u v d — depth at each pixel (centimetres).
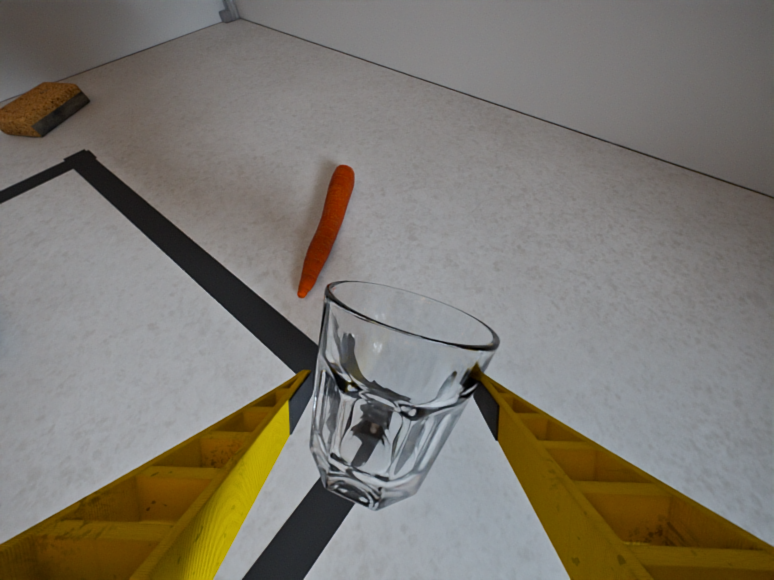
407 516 17.5
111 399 21.5
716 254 27.3
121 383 22.1
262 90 46.4
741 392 20.8
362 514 17.6
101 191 34.1
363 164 35.7
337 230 28.3
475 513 17.5
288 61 51.9
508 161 35.4
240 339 23.8
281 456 19.3
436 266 27.3
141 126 41.5
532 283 26.0
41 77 48.2
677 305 24.6
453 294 25.6
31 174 36.2
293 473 18.8
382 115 41.6
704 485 18.0
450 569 16.2
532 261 27.3
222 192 33.5
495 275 26.6
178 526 5.4
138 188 34.3
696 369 21.7
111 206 32.7
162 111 43.6
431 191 32.8
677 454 18.9
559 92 36.6
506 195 32.2
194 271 27.6
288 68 50.4
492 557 16.4
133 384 22.1
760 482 18.0
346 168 31.2
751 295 24.9
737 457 18.7
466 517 17.4
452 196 32.3
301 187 33.7
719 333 23.2
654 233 28.8
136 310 25.5
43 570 5.3
